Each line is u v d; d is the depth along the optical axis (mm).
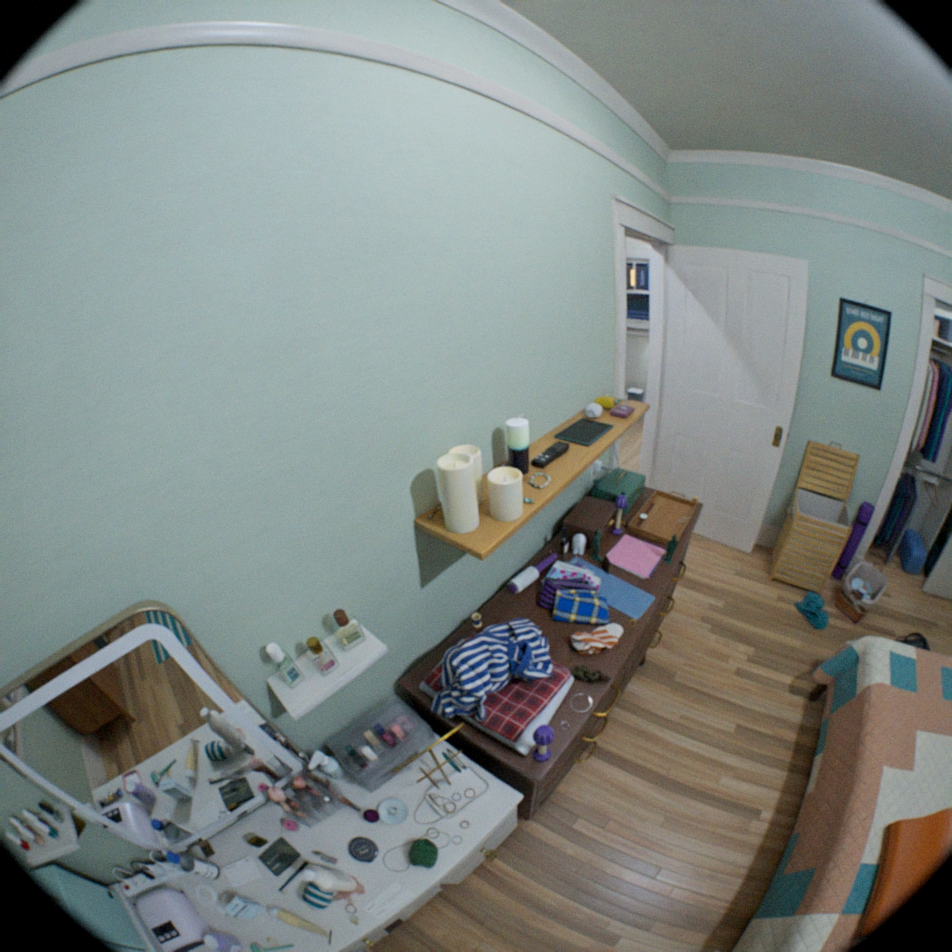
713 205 1719
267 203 445
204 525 509
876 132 495
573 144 992
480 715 735
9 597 221
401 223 647
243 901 307
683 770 1155
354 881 464
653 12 439
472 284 839
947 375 1110
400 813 658
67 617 312
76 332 285
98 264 280
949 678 502
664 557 1281
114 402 359
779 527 2236
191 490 483
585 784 1206
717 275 1823
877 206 967
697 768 1142
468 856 582
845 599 1572
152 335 381
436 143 632
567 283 1154
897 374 1302
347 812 650
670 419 2447
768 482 2056
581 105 968
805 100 593
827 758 722
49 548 292
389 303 687
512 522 846
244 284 468
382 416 748
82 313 285
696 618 1932
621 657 945
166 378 416
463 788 726
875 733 567
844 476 1744
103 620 368
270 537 612
